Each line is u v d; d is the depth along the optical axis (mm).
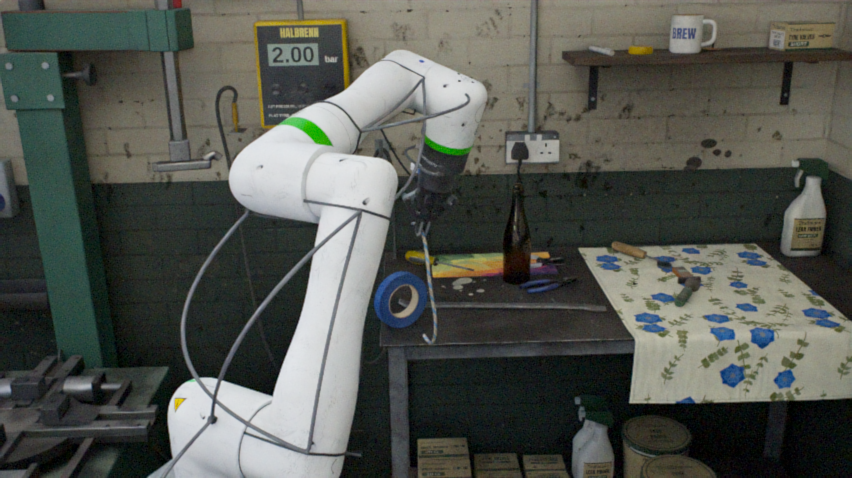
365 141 2329
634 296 2063
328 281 1221
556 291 2106
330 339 1180
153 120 2293
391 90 1561
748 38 2268
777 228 2447
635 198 2405
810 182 2256
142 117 2290
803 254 2304
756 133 2353
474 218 2410
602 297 2063
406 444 1926
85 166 2269
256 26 2139
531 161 2313
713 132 2349
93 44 2053
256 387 2566
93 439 1890
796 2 2241
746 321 1911
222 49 2238
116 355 2470
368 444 2642
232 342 2515
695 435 2665
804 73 2303
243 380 2557
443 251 2407
